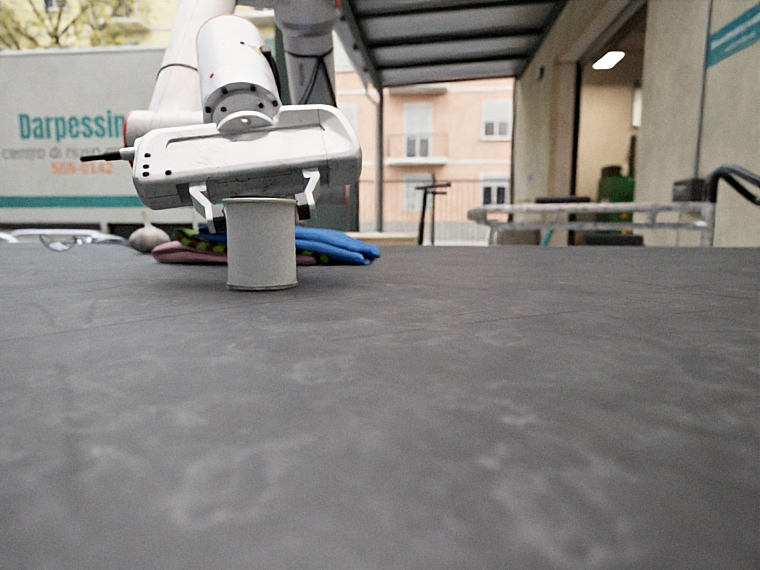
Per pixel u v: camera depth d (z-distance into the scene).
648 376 0.173
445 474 0.106
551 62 6.564
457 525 0.088
